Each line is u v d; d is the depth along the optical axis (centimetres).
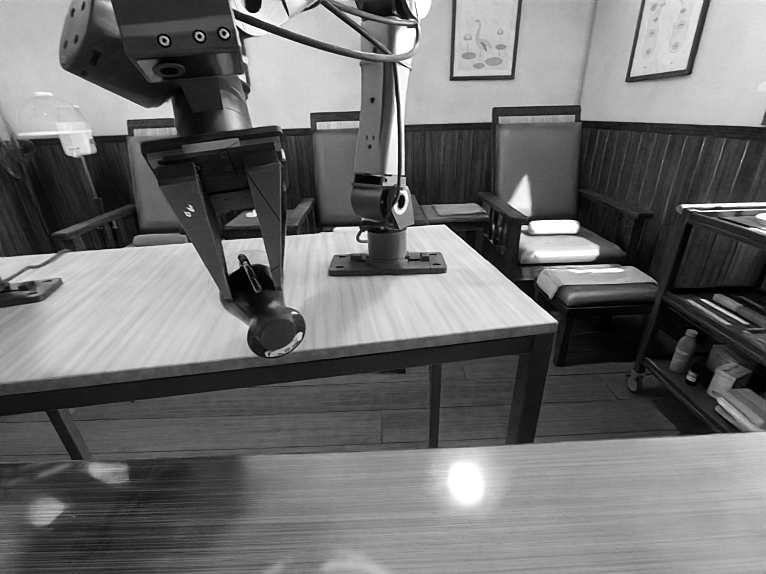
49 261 68.7
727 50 157.8
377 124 50.8
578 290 162.6
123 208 233.0
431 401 102.8
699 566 21.5
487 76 265.6
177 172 26.3
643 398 154.9
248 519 25.1
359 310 48.7
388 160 51.6
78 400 39.1
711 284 170.5
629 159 223.2
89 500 26.5
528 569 21.8
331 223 239.9
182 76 25.6
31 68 257.3
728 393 119.5
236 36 23.0
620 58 227.7
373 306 49.6
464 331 43.3
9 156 252.0
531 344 45.7
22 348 42.5
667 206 195.5
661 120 197.2
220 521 25.0
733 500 25.1
